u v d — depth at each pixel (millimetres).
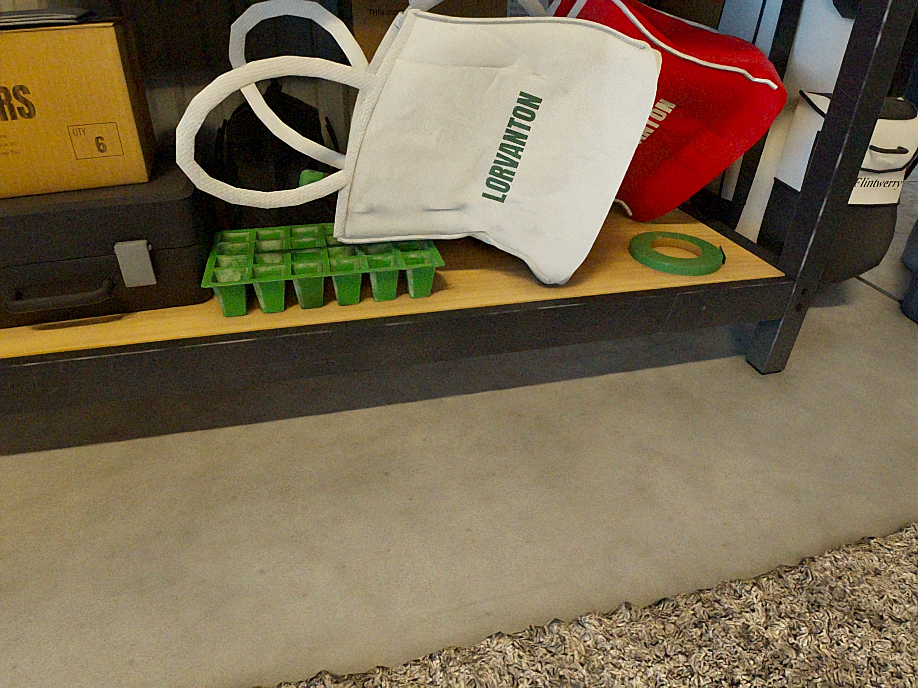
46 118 574
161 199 612
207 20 1150
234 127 803
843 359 935
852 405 828
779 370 895
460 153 655
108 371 606
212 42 1172
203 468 689
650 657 495
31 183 599
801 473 706
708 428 778
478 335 706
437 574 575
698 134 826
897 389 865
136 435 734
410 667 482
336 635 516
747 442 755
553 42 609
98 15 1090
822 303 1107
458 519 636
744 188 1025
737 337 986
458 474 695
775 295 802
